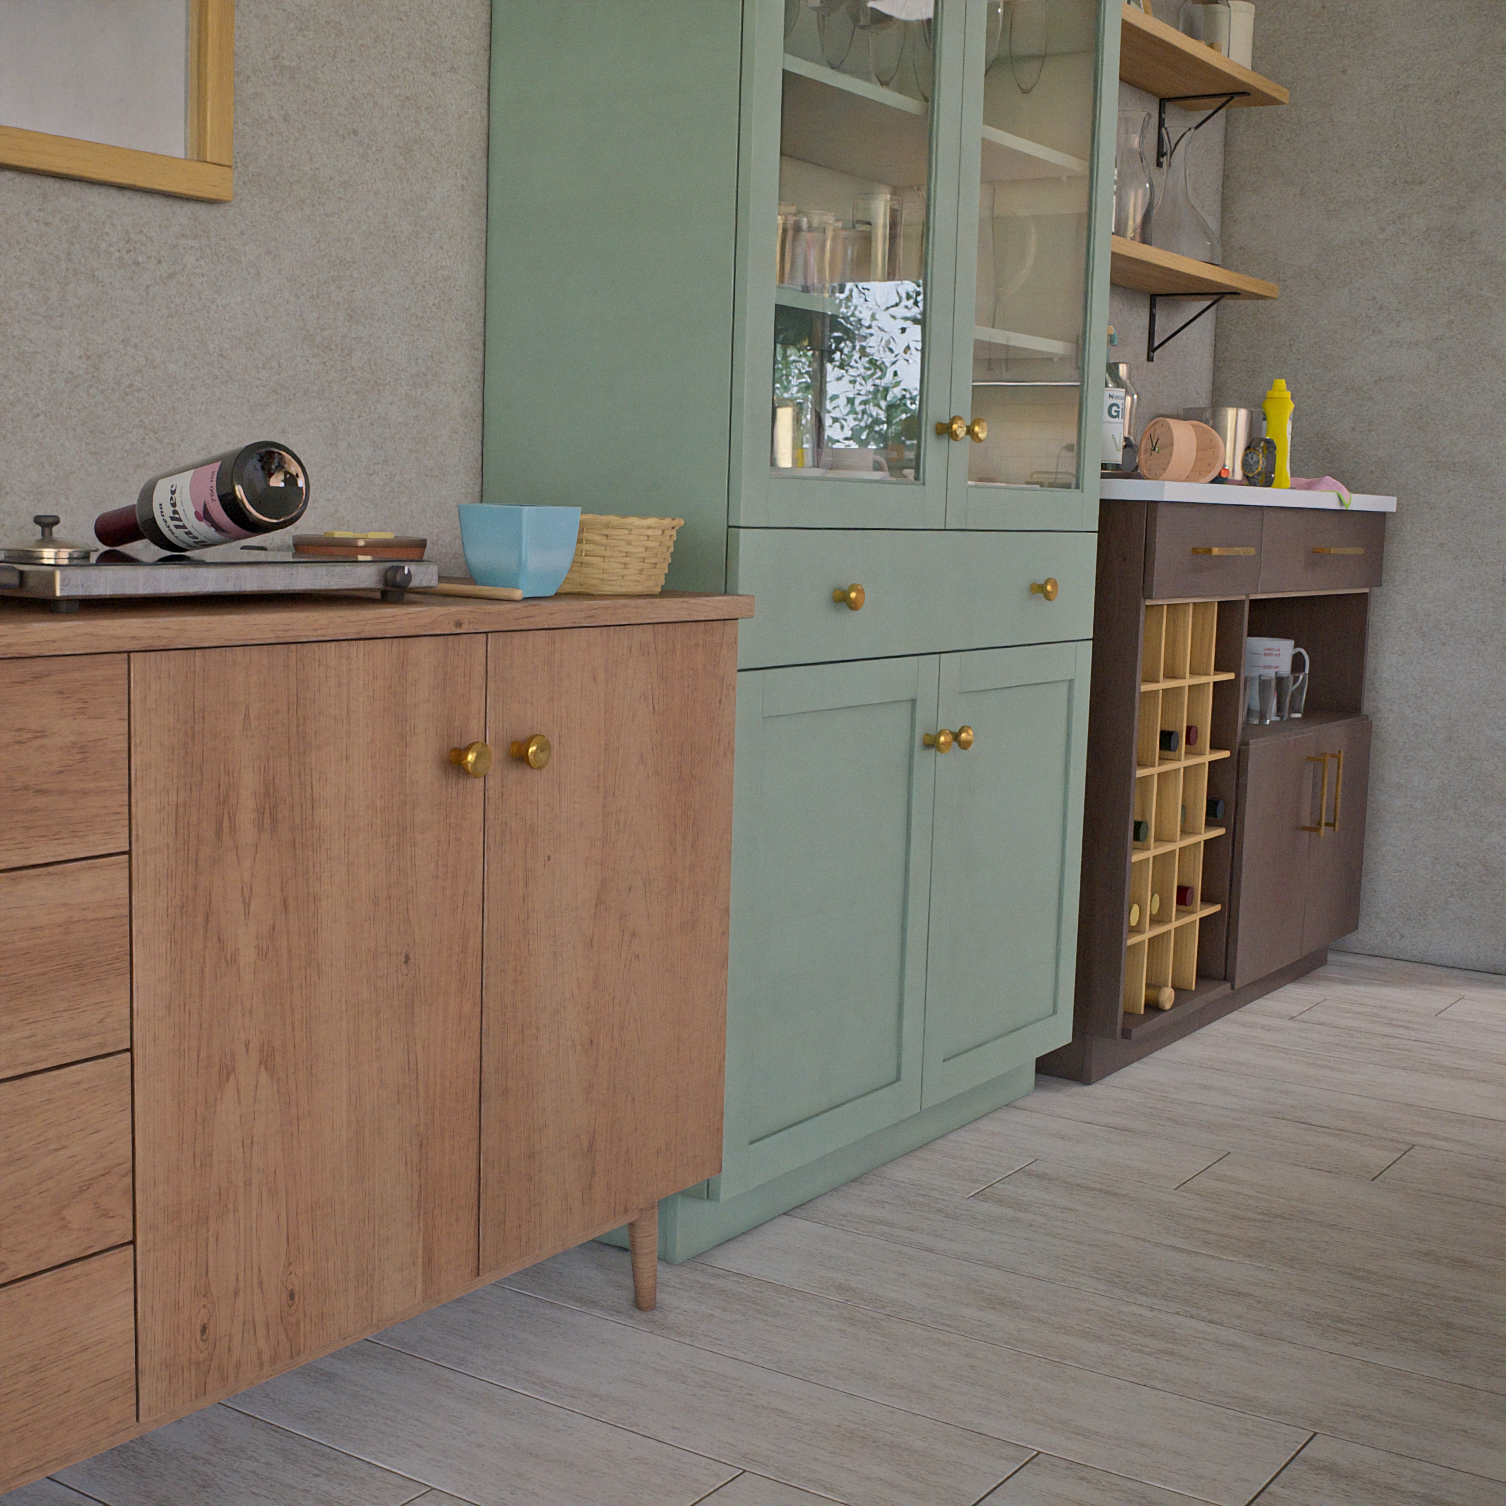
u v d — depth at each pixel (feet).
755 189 7.425
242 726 5.401
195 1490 6.071
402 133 7.679
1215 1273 8.103
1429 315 13.527
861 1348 7.286
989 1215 8.705
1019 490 9.366
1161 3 13.138
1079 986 10.699
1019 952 9.876
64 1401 5.112
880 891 8.709
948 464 8.798
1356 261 13.765
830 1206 8.759
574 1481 6.222
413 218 7.771
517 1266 6.886
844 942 8.502
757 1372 7.055
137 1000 5.194
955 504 8.878
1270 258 14.093
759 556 7.670
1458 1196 9.103
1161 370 13.656
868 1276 7.975
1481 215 13.283
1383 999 12.836
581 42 7.762
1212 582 10.919
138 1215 5.259
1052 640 9.791
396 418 7.801
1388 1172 9.419
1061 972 10.232
